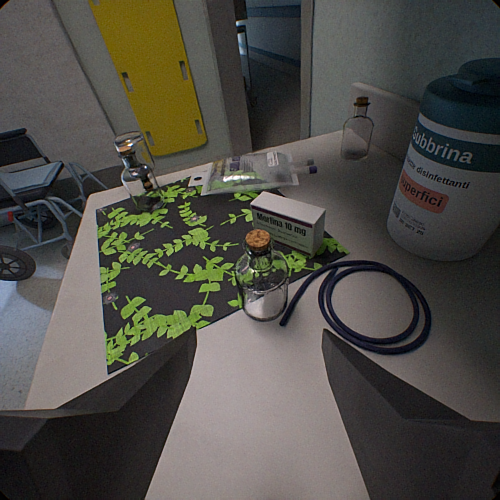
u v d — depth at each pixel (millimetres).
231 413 208
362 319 251
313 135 772
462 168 216
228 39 1706
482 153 202
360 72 507
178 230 384
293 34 4251
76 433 52
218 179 407
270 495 171
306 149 524
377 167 444
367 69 487
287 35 4453
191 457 191
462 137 204
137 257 353
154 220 410
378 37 440
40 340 1334
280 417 202
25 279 1682
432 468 53
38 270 1729
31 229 2103
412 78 402
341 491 168
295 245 316
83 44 1657
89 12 1569
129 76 1808
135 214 430
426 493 55
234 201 420
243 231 364
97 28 1627
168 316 280
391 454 67
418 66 387
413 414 63
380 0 414
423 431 56
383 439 70
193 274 318
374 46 454
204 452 192
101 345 266
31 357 1270
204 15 1702
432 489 53
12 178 1568
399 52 410
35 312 1472
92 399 68
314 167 415
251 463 184
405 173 272
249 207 403
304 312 265
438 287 265
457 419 62
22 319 1447
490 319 235
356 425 85
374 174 429
